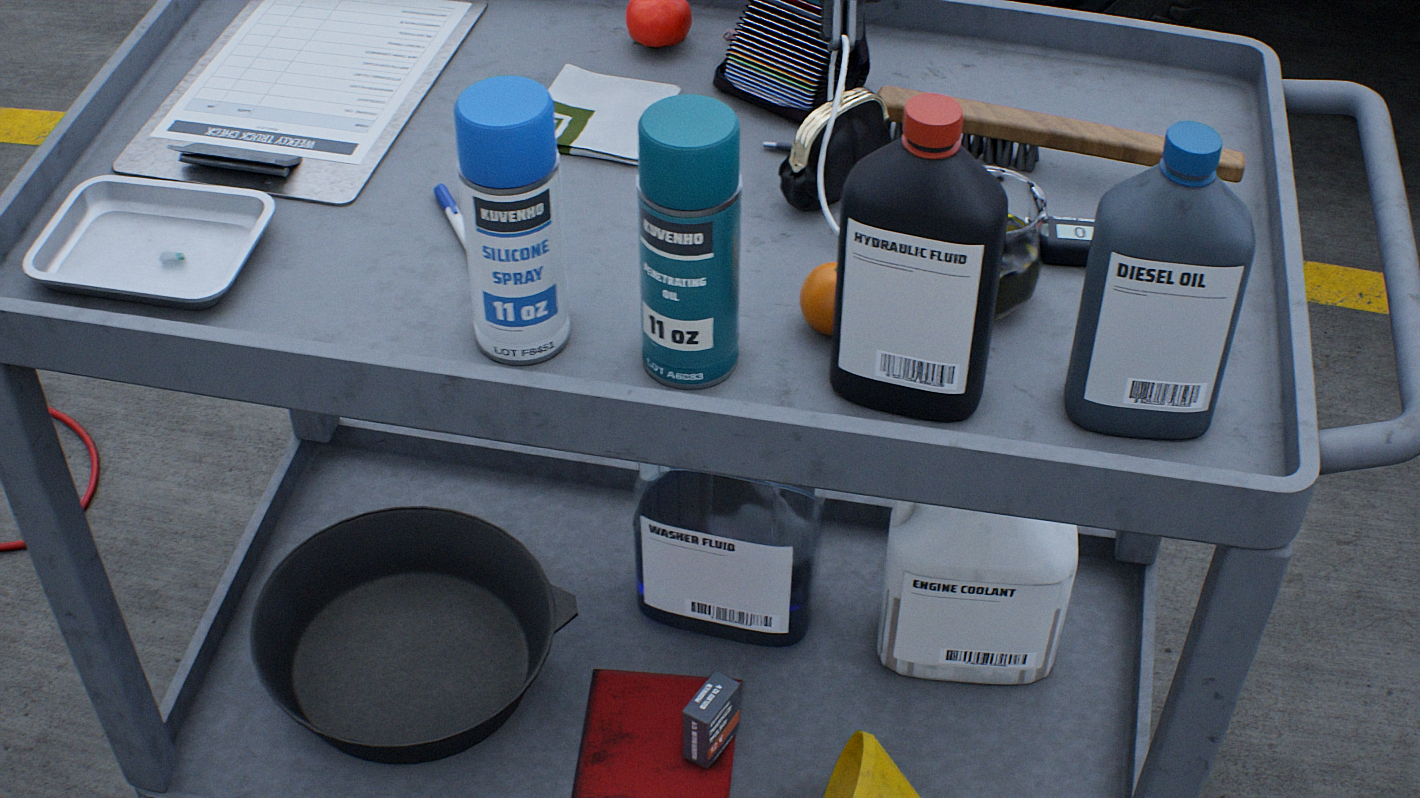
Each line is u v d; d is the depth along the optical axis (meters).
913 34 1.523
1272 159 1.345
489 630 1.855
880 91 1.381
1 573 2.110
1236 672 1.197
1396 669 1.995
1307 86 1.408
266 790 1.704
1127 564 1.922
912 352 1.129
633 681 1.810
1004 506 1.125
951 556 1.680
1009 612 1.718
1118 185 1.069
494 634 1.852
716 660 1.833
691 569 1.783
